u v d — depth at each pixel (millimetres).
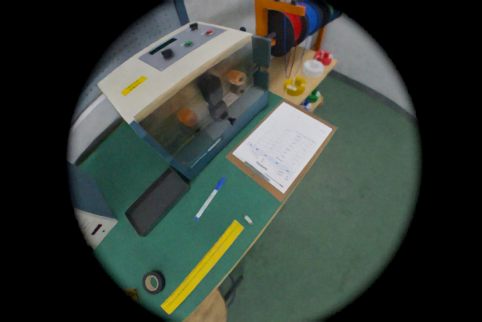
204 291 358
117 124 647
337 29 1349
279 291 953
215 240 412
